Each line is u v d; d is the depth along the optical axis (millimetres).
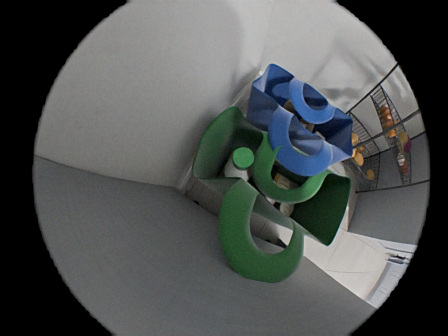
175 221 166
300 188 262
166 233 120
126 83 80
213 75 243
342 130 317
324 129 411
